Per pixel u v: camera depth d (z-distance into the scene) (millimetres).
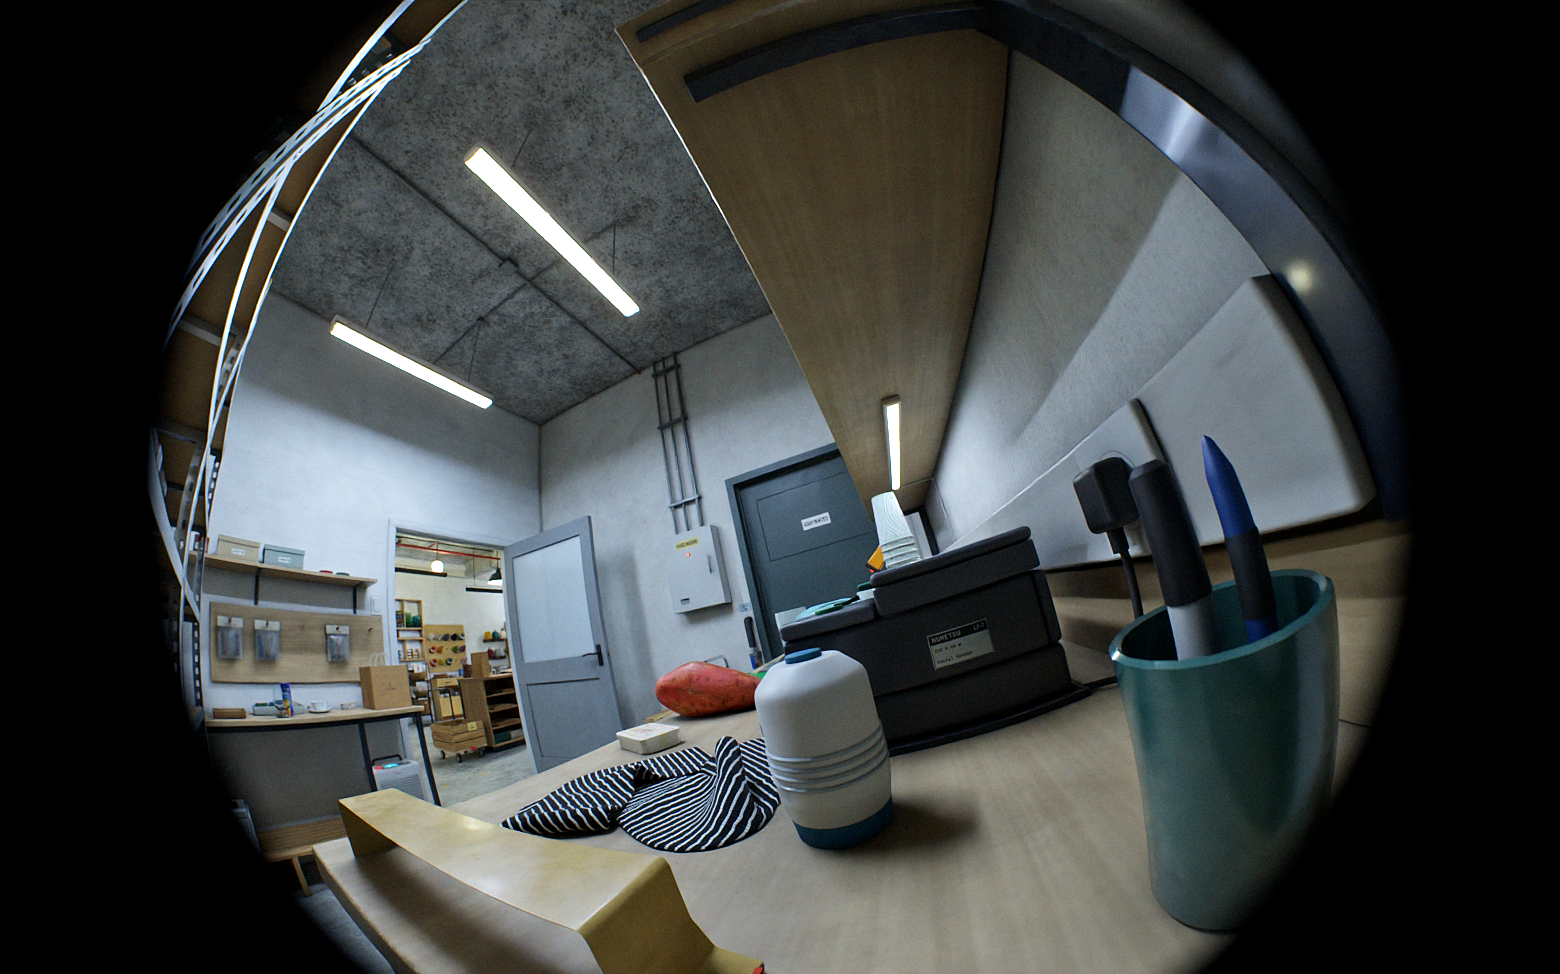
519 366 2856
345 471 1655
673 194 1924
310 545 1330
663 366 3328
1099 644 306
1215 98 51
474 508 2706
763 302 3033
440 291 1889
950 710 270
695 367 3266
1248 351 80
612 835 203
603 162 1591
